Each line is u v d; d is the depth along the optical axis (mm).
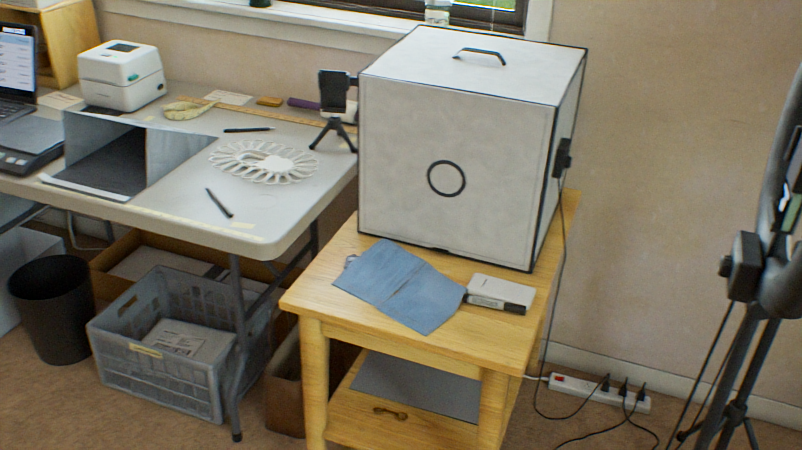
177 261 2537
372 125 1507
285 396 1886
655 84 1701
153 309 2241
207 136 1812
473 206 1518
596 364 2180
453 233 1573
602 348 2156
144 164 1724
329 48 1972
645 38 1656
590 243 1986
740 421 1604
